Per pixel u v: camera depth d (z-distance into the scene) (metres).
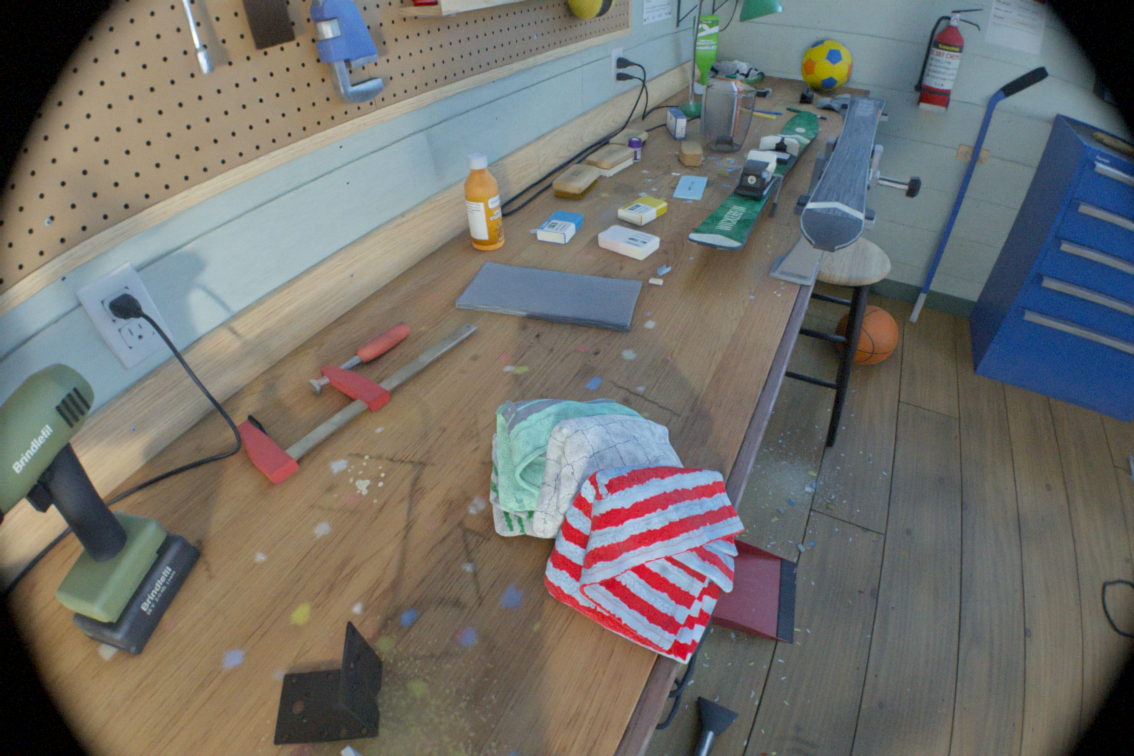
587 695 0.416
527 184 1.197
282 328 0.739
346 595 0.483
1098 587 1.332
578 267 0.927
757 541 1.528
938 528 1.530
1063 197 1.536
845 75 1.829
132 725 0.382
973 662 1.226
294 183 0.706
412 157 0.890
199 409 0.655
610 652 0.442
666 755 1.122
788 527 1.559
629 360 0.732
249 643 0.446
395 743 0.389
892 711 1.160
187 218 0.588
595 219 1.071
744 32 2.081
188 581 0.490
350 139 0.765
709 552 0.479
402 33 0.751
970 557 1.450
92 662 0.420
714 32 1.703
